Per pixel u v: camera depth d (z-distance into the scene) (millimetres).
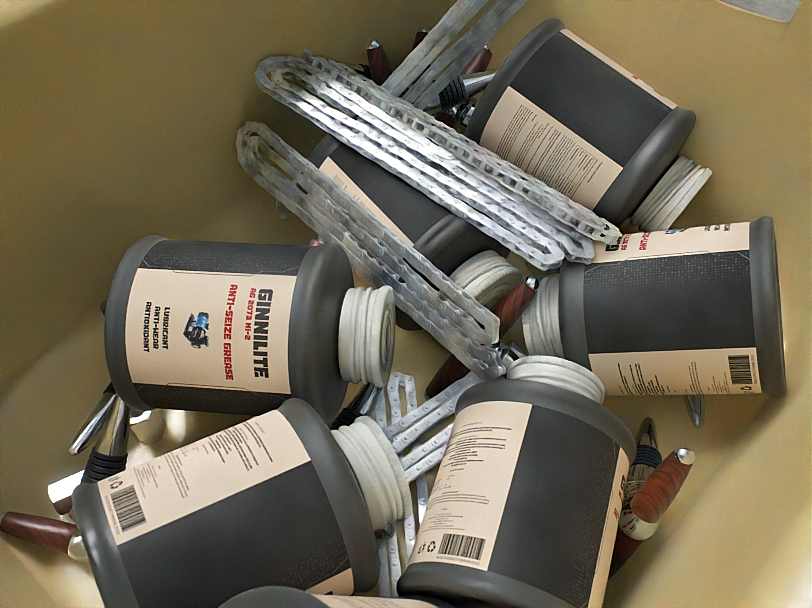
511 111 442
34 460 436
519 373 399
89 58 382
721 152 470
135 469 323
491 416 363
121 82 403
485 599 315
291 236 519
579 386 387
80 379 462
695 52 442
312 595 264
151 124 432
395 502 344
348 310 376
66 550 397
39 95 373
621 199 427
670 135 421
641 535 373
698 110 463
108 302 368
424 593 351
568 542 329
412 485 432
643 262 393
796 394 385
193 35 421
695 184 434
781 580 222
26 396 456
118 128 417
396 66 563
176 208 482
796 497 255
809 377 387
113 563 286
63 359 468
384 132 441
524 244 401
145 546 291
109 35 383
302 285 361
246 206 526
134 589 285
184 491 305
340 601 279
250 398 372
